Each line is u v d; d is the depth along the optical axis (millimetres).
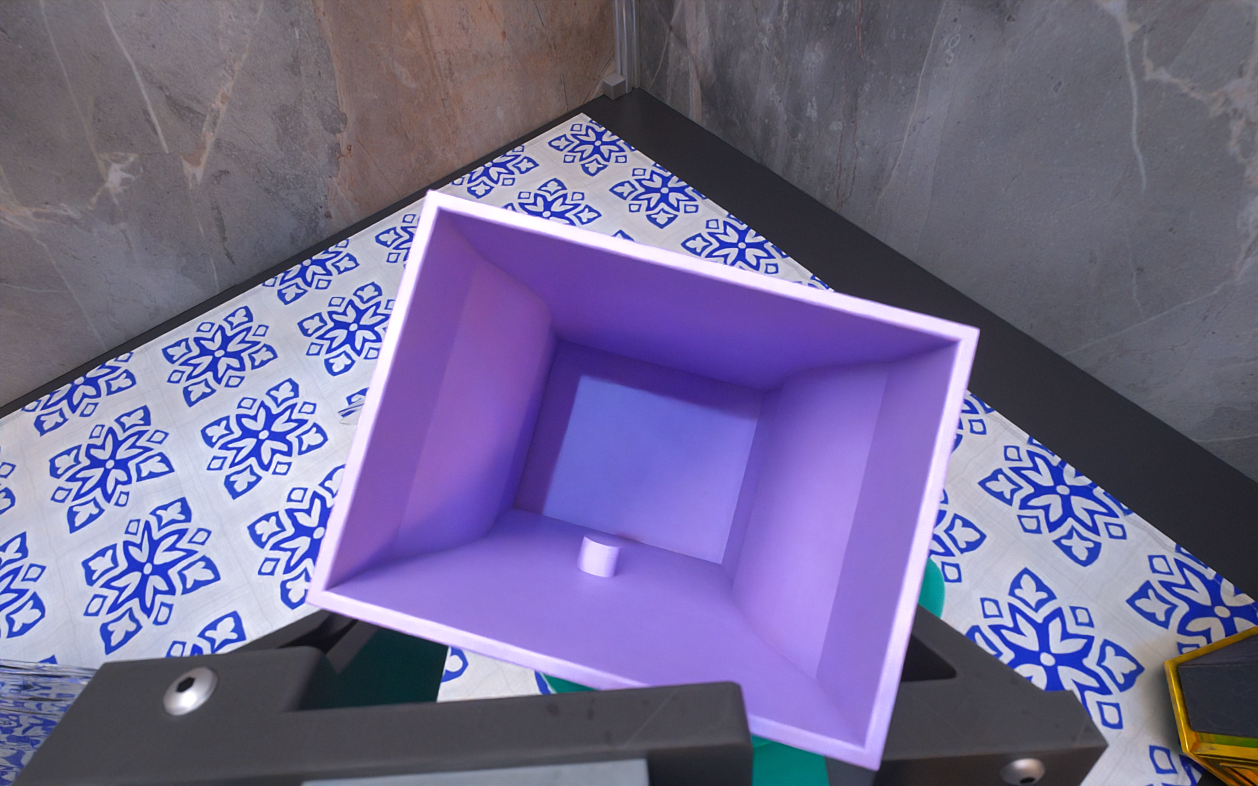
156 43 386
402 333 84
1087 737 83
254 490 416
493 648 80
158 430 446
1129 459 397
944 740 85
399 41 481
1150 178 337
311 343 484
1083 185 366
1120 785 303
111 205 427
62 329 459
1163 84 310
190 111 421
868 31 417
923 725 87
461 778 66
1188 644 336
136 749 71
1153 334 383
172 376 473
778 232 525
